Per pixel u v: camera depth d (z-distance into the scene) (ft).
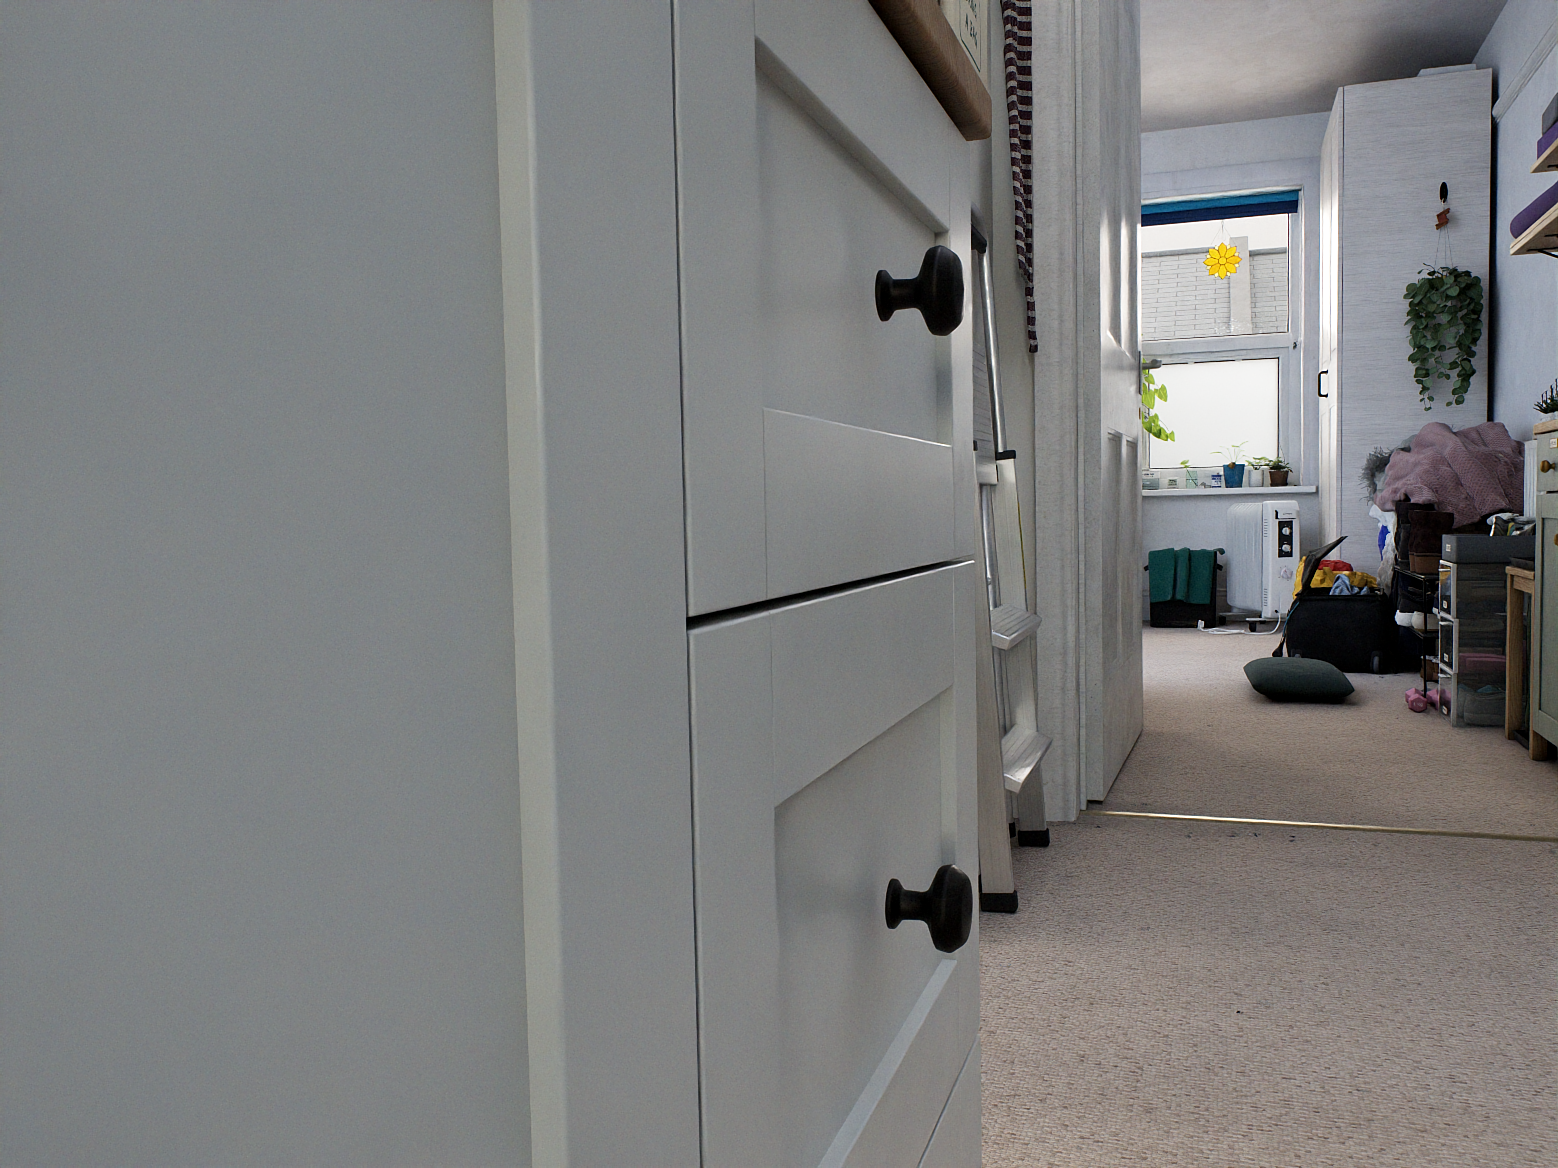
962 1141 2.167
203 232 0.581
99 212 0.527
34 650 0.498
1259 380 22.168
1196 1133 4.215
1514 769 9.670
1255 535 20.250
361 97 0.689
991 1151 4.126
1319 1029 5.018
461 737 0.780
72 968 0.515
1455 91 17.091
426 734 0.745
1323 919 6.325
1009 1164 4.042
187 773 0.572
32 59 0.498
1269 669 13.207
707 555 1.086
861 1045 1.653
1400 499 14.761
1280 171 21.266
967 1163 2.211
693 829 1.068
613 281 0.917
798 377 1.405
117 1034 0.536
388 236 0.711
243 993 0.605
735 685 1.149
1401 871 7.106
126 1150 0.541
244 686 0.606
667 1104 1.007
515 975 0.839
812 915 1.454
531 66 0.809
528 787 0.842
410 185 0.730
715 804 1.103
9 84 0.488
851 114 1.514
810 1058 1.447
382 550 0.706
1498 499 14.130
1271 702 13.099
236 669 0.601
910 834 1.916
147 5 0.551
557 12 0.839
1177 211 22.112
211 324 0.586
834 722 1.447
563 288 0.847
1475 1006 5.211
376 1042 0.701
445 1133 0.763
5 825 0.487
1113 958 5.847
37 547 0.500
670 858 1.012
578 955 0.867
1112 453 9.607
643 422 0.965
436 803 0.755
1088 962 5.803
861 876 1.653
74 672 0.516
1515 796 8.808
